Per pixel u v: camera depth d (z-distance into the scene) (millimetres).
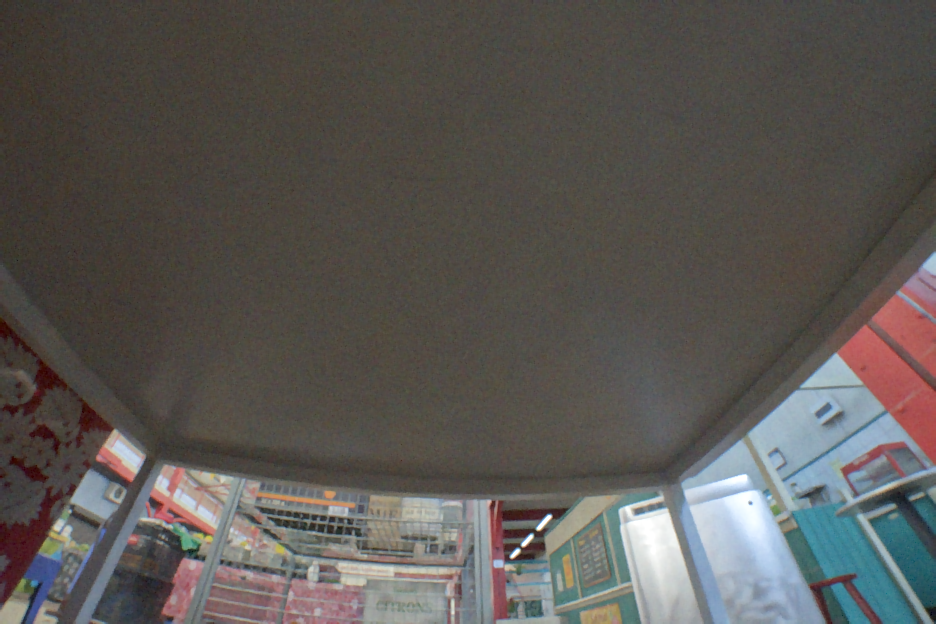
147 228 342
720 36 222
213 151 291
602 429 606
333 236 355
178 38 226
